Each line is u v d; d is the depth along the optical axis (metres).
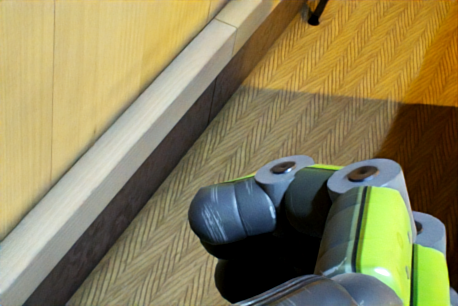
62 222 1.236
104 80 1.305
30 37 1.038
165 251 1.592
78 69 1.202
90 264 1.503
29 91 1.092
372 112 2.007
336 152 1.880
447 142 1.969
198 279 1.555
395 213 0.137
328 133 1.924
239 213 0.165
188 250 1.602
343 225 0.134
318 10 2.247
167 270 1.559
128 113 1.437
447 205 1.810
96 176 1.316
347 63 2.140
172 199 1.694
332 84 2.064
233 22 1.691
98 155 1.351
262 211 0.164
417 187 1.837
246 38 1.777
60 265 1.365
